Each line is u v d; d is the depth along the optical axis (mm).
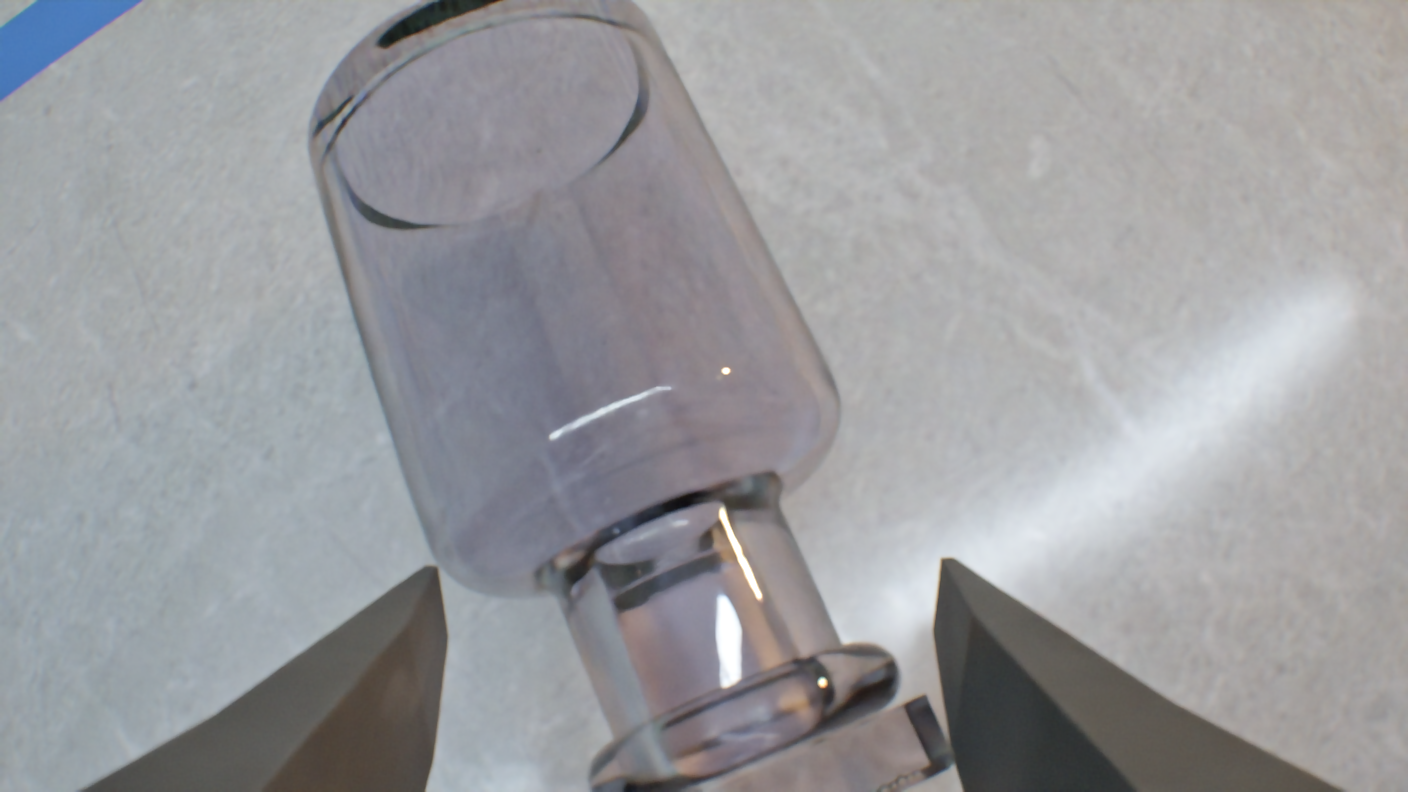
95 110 196
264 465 166
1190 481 148
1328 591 139
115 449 170
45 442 172
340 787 91
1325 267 155
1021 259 162
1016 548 148
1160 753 80
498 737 148
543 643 152
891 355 159
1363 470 144
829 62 177
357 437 165
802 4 181
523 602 154
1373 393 148
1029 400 155
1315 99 165
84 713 155
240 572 160
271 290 176
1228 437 149
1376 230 156
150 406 172
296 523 162
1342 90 165
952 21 177
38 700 157
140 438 170
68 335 179
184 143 189
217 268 179
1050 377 155
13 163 195
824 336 161
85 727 155
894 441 155
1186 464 148
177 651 157
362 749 96
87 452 171
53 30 206
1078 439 152
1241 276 156
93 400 174
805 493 154
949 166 168
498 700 150
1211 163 163
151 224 184
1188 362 153
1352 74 165
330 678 95
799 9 181
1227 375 152
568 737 147
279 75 191
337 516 161
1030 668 96
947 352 158
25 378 177
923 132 171
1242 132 164
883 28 178
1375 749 131
